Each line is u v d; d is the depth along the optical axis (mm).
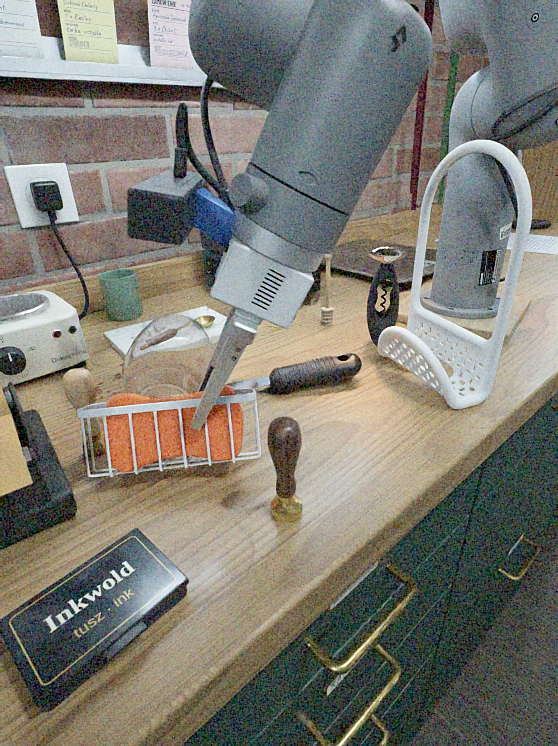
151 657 242
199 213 277
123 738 209
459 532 557
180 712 224
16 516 303
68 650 232
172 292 827
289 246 270
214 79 293
